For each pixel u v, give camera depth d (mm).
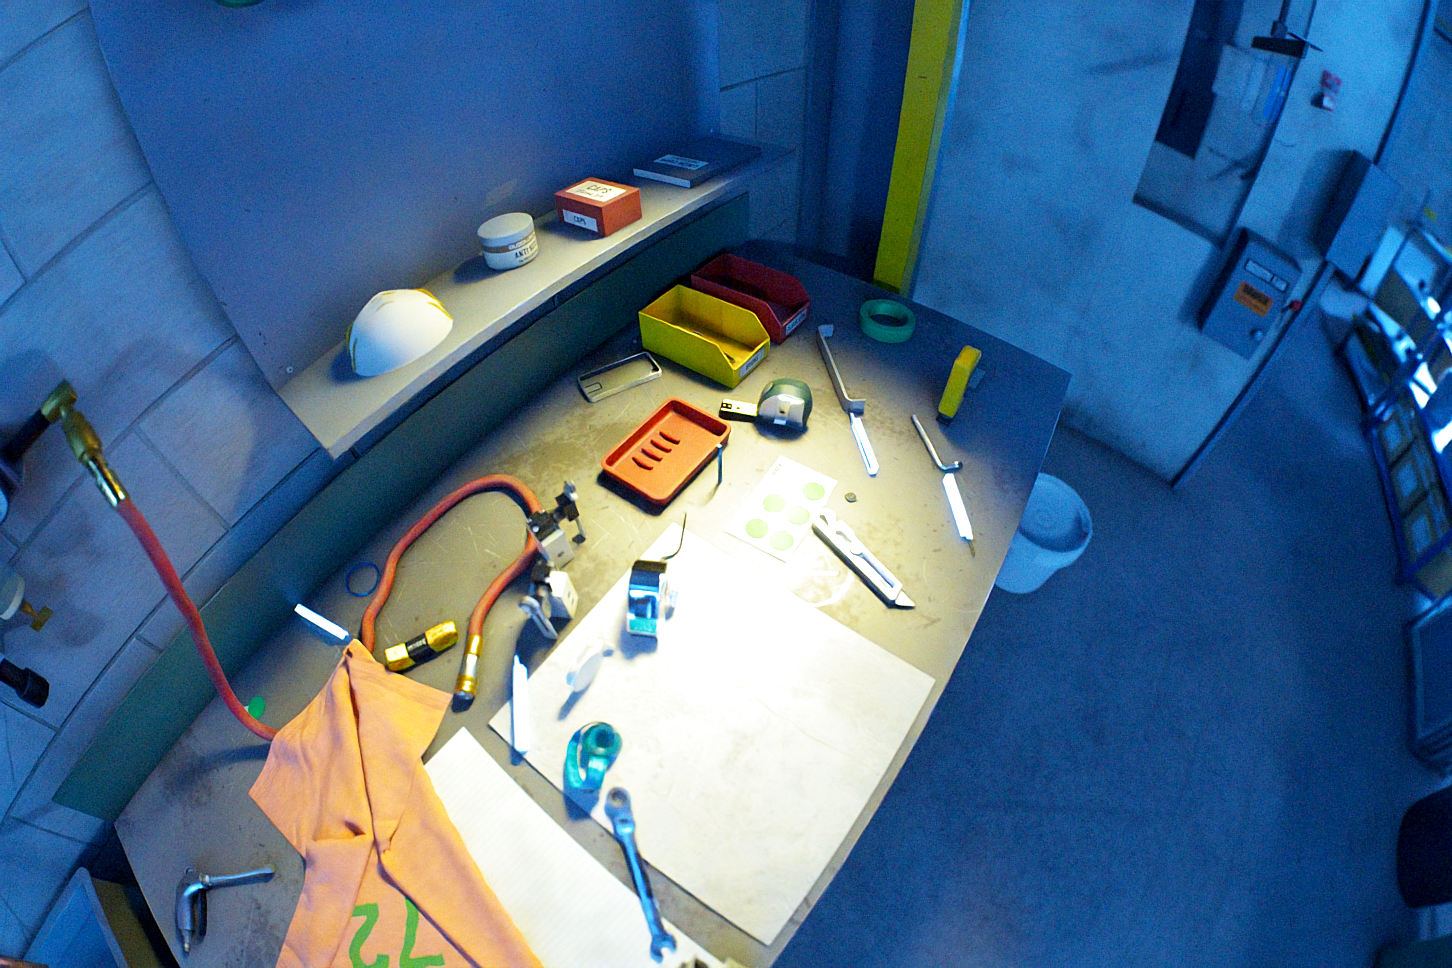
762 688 597
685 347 882
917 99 851
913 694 585
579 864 486
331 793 496
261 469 578
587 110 701
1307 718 1225
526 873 478
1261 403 2184
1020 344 1965
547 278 635
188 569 526
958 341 961
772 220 1322
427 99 506
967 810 1244
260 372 525
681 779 539
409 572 691
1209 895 978
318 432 493
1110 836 1147
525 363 834
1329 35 542
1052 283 1714
